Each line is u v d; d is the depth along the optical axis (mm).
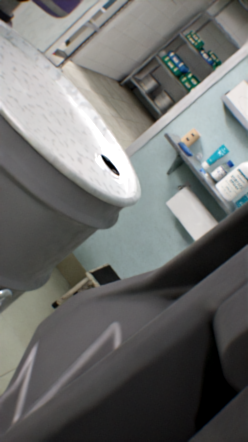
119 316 114
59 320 134
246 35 7901
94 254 3313
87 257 3324
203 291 56
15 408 114
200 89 3111
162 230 3207
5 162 1421
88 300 130
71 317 130
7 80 1619
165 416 59
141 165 3220
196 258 93
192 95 3123
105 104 6650
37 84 1798
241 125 3073
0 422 108
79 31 7068
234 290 53
